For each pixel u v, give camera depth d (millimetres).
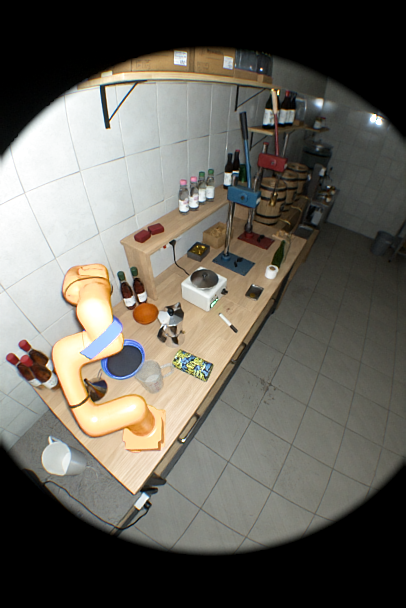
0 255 596
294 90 1773
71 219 755
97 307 477
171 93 830
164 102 828
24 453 836
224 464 1389
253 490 1287
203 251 1428
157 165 974
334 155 3096
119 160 804
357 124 2650
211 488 1289
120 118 717
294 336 2113
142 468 671
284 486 1302
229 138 1336
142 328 1044
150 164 939
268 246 1547
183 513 1184
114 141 747
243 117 894
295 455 1433
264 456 1428
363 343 2087
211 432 1524
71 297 552
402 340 2124
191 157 1137
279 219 1886
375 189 3051
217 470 1362
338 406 1670
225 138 1302
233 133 1345
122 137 765
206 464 1384
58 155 612
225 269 1367
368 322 2271
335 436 1517
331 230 3573
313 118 2640
